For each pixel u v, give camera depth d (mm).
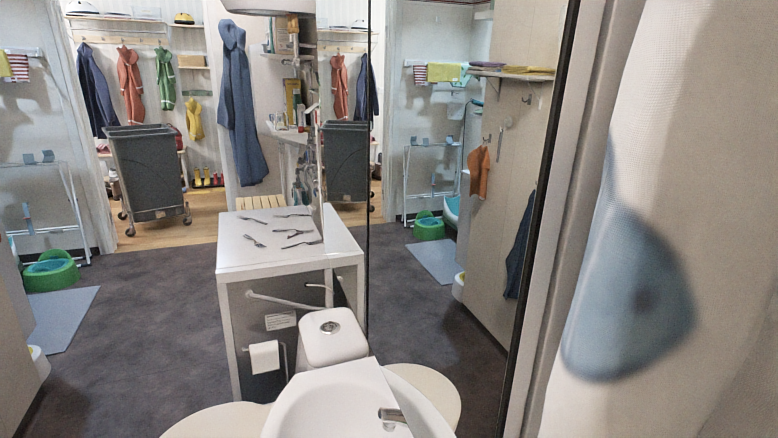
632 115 138
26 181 2967
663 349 150
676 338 149
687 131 127
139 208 3607
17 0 2613
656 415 159
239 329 1507
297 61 1432
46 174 2993
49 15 2688
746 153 131
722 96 123
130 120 4621
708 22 118
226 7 1319
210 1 2952
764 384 182
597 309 157
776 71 122
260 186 3561
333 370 927
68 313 2563
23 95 2789
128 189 3511
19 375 1782
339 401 901
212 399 1981
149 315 2583
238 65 3067
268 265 1461
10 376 1718
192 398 1983
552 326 260
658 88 128
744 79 122
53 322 2476
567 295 255
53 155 2914
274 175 3569
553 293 252
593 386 160
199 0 4590
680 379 155
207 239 3619
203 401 1968
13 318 1783
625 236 145
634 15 197
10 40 2668
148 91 4730
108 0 4320
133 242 3532
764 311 155
